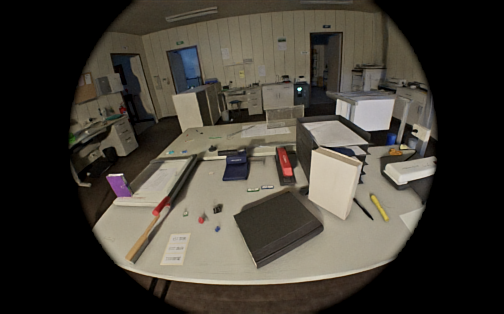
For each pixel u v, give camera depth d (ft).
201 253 1.658
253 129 4.875
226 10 11.727
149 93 15.420
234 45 14.547
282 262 1.503
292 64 15.153
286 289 3.007
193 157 3.280
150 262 1.553
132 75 15.702
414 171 2.038
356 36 13.783
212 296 2.973
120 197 2.453
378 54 13.667
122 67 15.319
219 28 13.923
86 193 6.391
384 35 12.207
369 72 12.872
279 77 15.696
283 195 2.199
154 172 3.090
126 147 9.682
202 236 1.857
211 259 1.591
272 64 15.203
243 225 1.829
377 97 3.671
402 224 1.604
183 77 18.470
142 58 14.373
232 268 1.492
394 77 12.183
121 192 2.420
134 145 10.420
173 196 2.435
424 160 2.206
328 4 11.552
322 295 2.764
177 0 8.490
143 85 15.069
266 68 15.370
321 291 2.847
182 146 4.262
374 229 1.653
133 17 9.094
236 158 3.047
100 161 8.614
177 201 2.439
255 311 2.652
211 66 15.373
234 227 1.944
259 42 14.400
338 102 4.389
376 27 12.971
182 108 9.703
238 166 3.047
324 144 2.172
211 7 10.623
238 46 14.580
